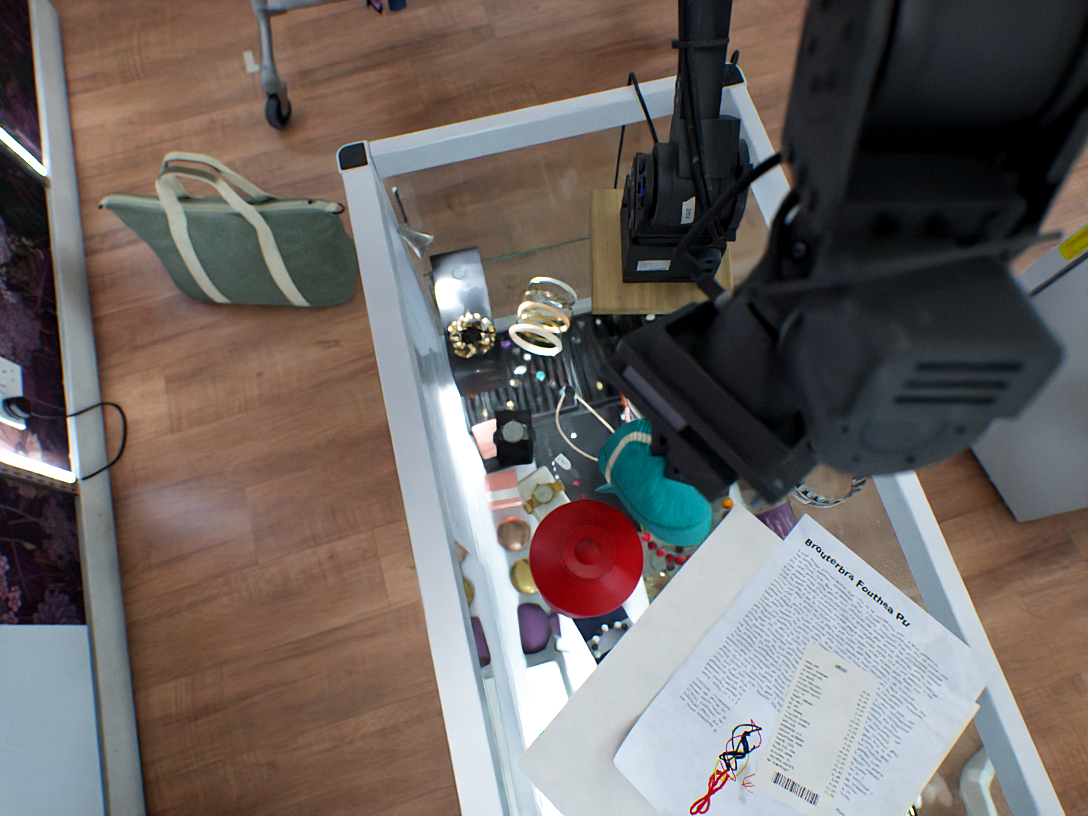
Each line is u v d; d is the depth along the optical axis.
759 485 0.295
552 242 1.779
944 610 0.625
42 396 1.473
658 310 0.705
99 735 1.324
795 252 0.253
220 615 1.498
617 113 0.822
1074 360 1.215
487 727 0.603
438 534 0.646
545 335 0.862
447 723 0.593
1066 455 1.310
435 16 2.038
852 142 0.193
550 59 1.975
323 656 1.465
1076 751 1.370
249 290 1.652
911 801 0.562
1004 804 1.344
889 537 1.515
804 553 0.632
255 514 1.568
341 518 1.560
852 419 0.215
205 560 1.537
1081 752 1.369
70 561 1.401
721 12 0.495
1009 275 0.197
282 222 1.485
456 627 0.619
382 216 0.772
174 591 1.517
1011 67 0.181
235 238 1.517
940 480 1.553
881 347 0.182
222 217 1.498
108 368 1.695
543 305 0.870
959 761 1.370
